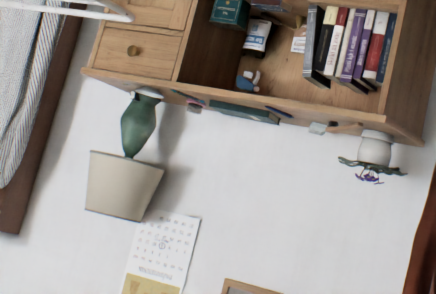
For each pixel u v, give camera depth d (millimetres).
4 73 3443
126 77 2968
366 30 2718
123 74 2977
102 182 3026
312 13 2818
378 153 2707
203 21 3003
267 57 3187
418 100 2813
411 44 2717
